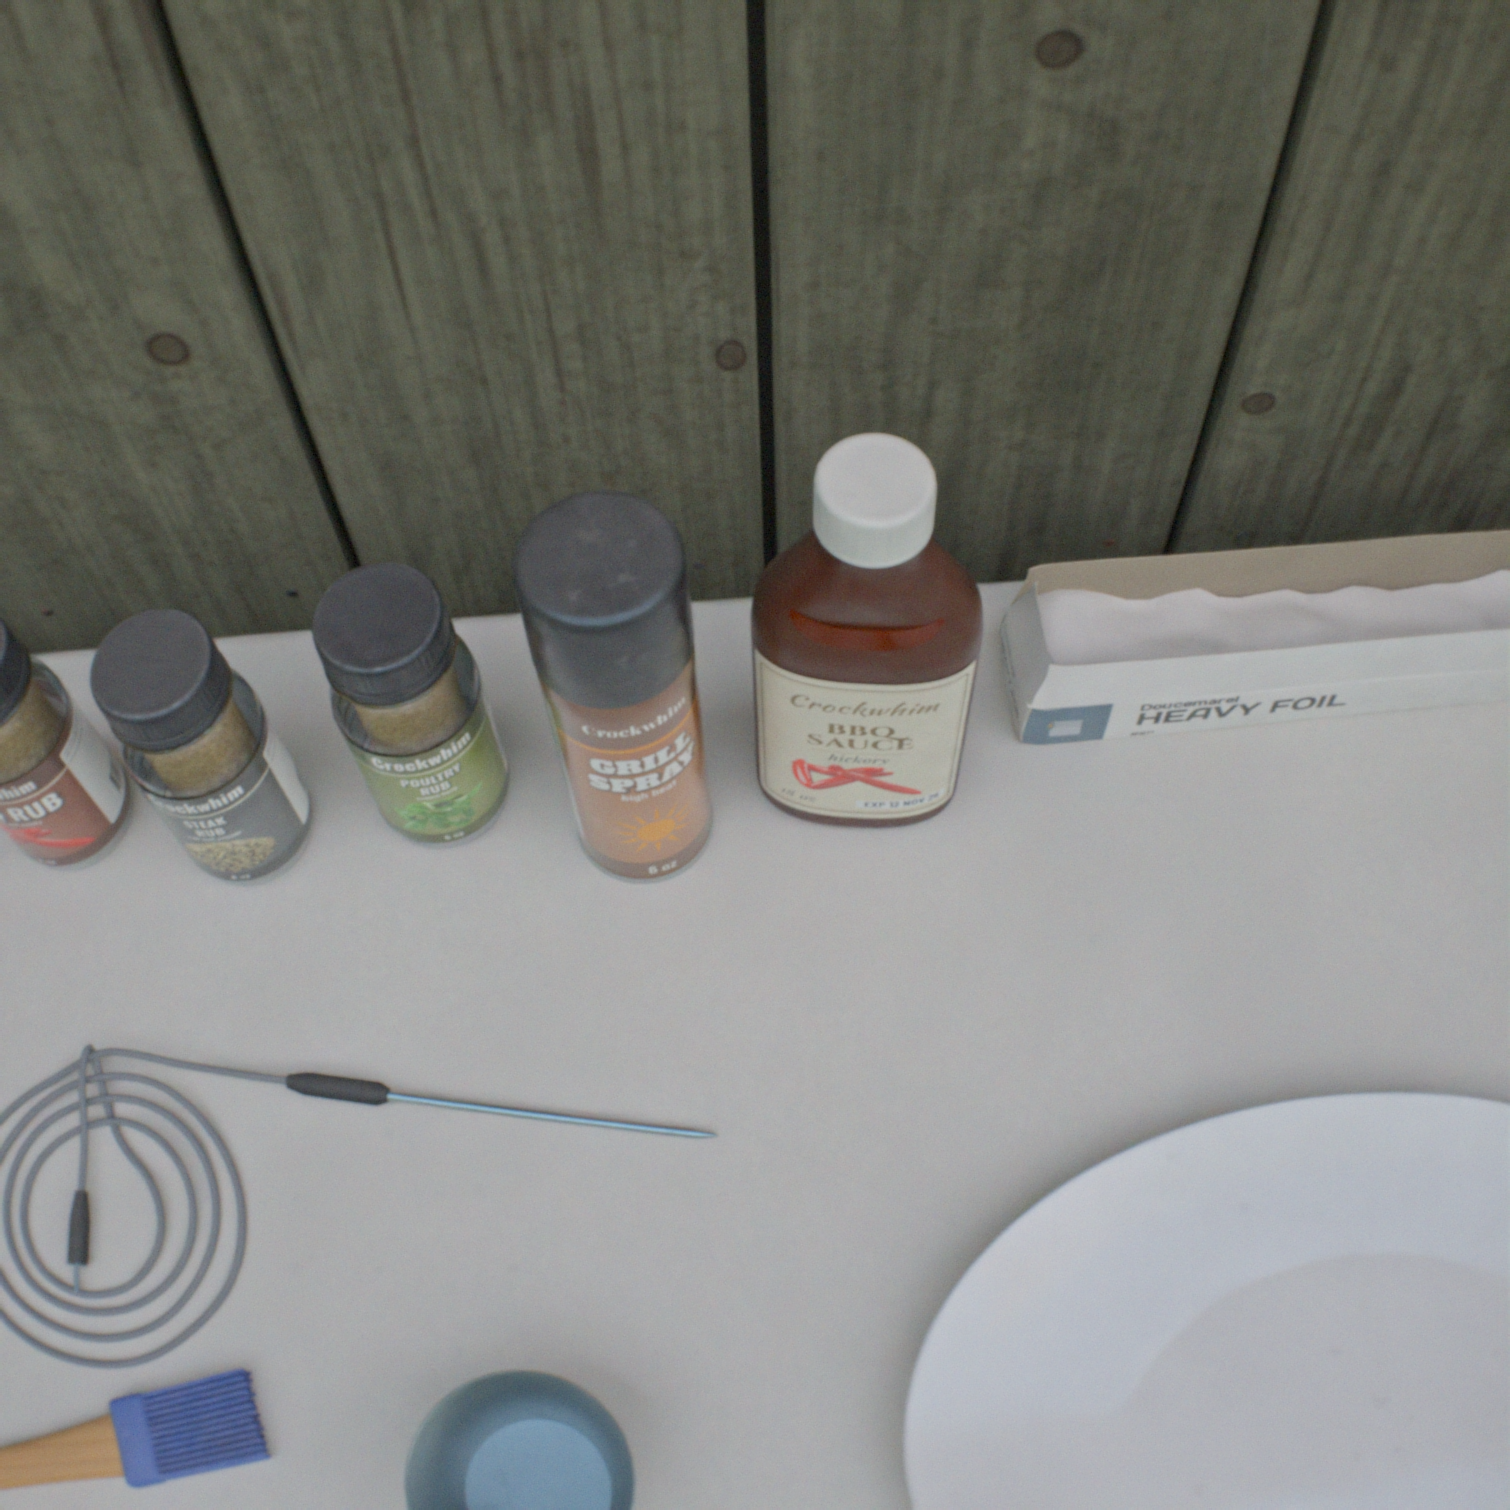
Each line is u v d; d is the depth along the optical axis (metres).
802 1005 0.649
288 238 0.593
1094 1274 0.581
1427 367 0.697
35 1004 0.652
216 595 0.794
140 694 0.564
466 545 0.775
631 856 0.653
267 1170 0.618
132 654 0.572
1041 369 0.691
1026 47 0.538
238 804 0.618
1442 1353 0.567
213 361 0.648
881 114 0.563
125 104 0.525
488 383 0.676
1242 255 0.633
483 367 0.667
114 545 0.750
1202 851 0.677
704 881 0.675
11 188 0.550
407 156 0.564
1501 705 0.708
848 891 0.672
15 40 0.491
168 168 0.554
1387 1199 0.593
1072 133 0.574
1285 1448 0.554
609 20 0.518
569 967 0.658
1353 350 0.686
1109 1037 0.639
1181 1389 0.566
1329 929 0.658
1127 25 0.530
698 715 0.600
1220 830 0.681
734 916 0.667
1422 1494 0.542
